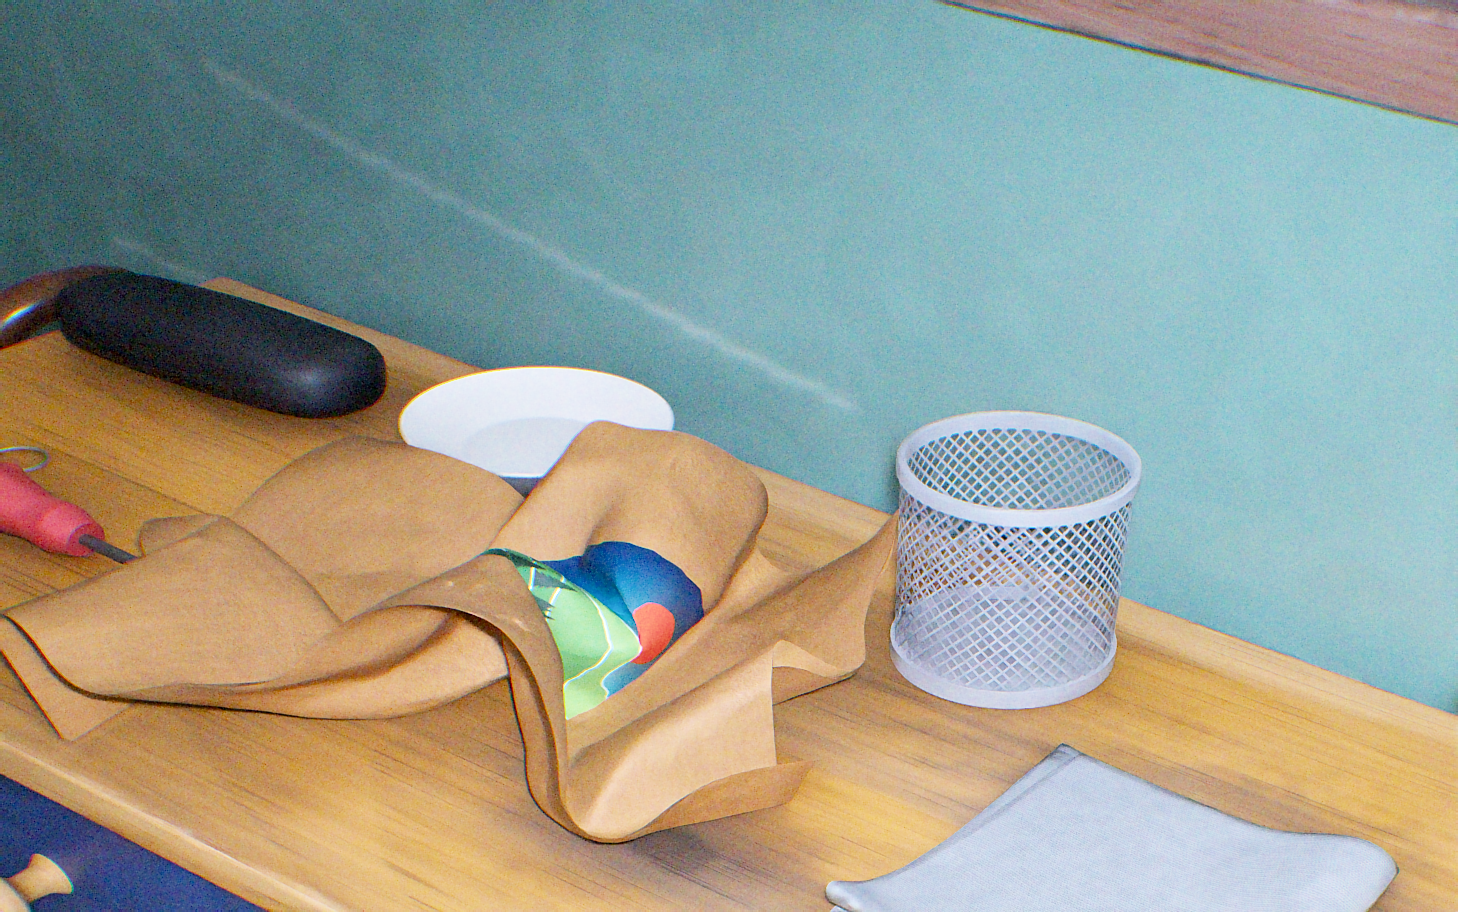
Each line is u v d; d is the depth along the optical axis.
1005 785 0.710
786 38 0.755
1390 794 0.718
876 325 0.820
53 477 0.841
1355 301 0.695
